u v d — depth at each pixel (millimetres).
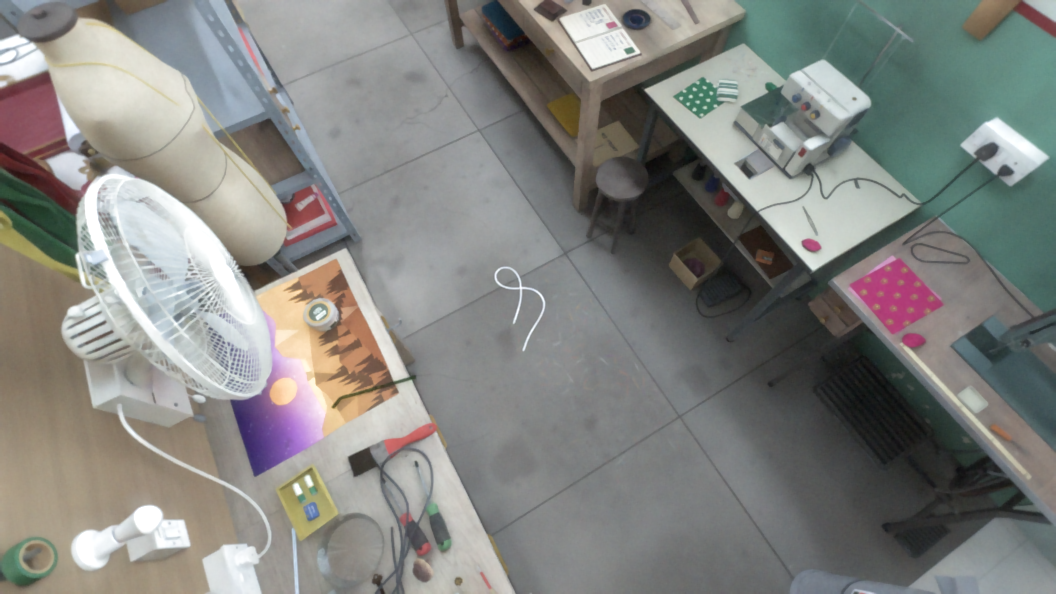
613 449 2044
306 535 1143
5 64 1978
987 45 1274
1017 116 1289
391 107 2859
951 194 1527
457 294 2354
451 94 2891
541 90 2643
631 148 2465
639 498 1964
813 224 1579
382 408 1283
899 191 1632
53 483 780
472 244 2466
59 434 838
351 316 1392
